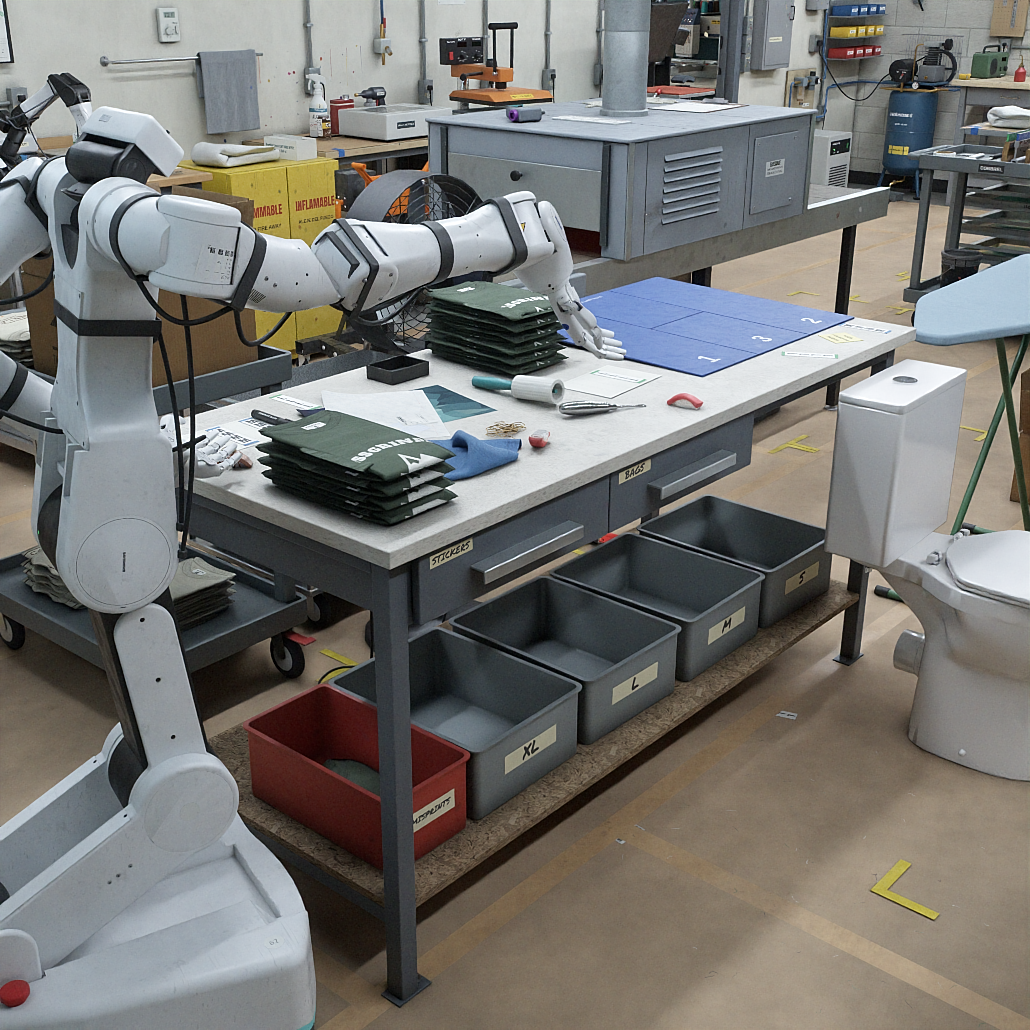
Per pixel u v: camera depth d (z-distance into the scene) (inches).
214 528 96.44
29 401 74.22
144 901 86.98
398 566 83.01
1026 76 397.20
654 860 110.21
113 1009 74.47
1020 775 120.99
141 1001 74.97
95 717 130.55
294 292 66.03
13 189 73.21
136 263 61.81
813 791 119.46
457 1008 94.71
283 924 80.29
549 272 80.75
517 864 109.63
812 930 102.43
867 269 319.82
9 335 125.78
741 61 377.55
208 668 139.54
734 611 124.84
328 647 143.86
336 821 98.00
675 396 106.05
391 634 84.14
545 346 116.10
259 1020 77.87
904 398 115.84
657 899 105.68
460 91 272.28
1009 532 124.66
